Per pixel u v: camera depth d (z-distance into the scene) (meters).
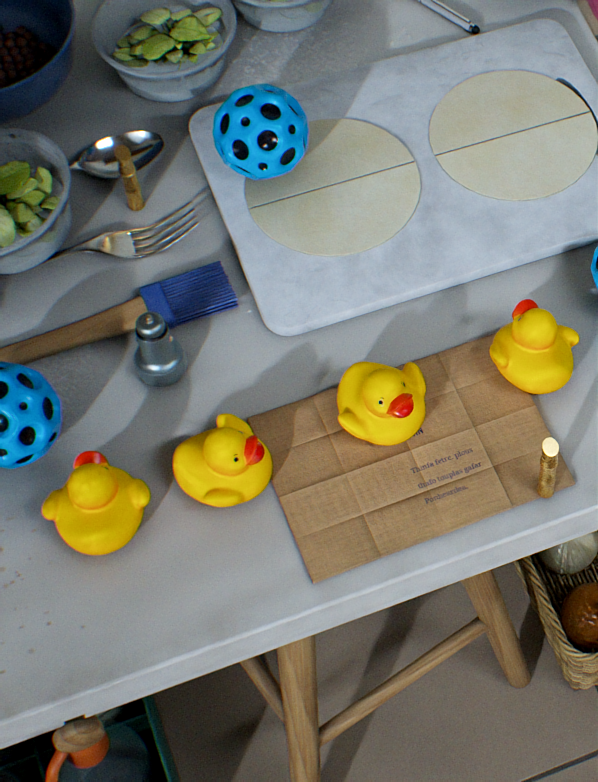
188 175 1.112
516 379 1.013
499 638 1.610
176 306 1.039
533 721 1.706
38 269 1.058
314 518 0.970
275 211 1.084
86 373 1.017
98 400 1.007
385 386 0.968
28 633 0.918
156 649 0.919
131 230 1.078
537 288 1.083
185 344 1.035
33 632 0.918
